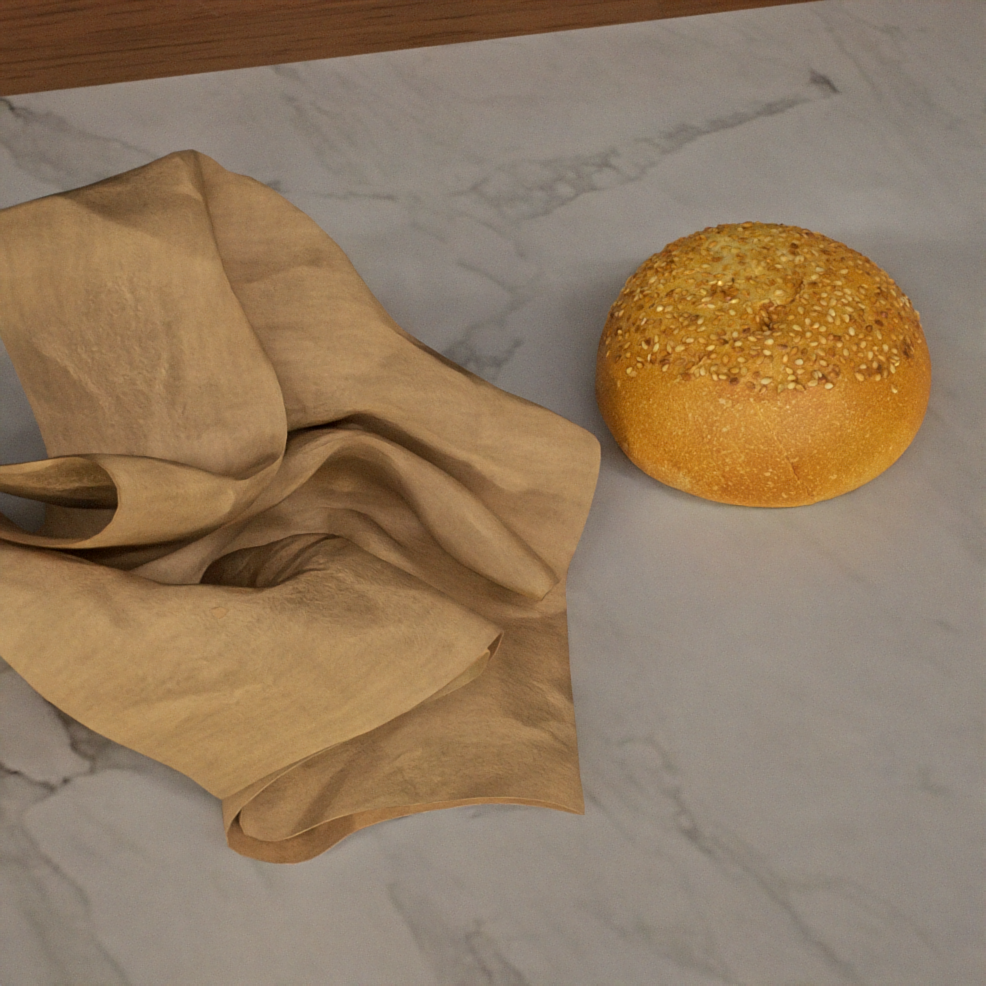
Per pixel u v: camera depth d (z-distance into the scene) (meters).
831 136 0.644
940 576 0.534
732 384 0.533
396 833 0.488
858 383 0.535
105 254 0.484
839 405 0.533
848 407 0.534
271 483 0.494
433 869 0.482
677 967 0.465
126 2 0.694
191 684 0.446
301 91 0.661
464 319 0.595
